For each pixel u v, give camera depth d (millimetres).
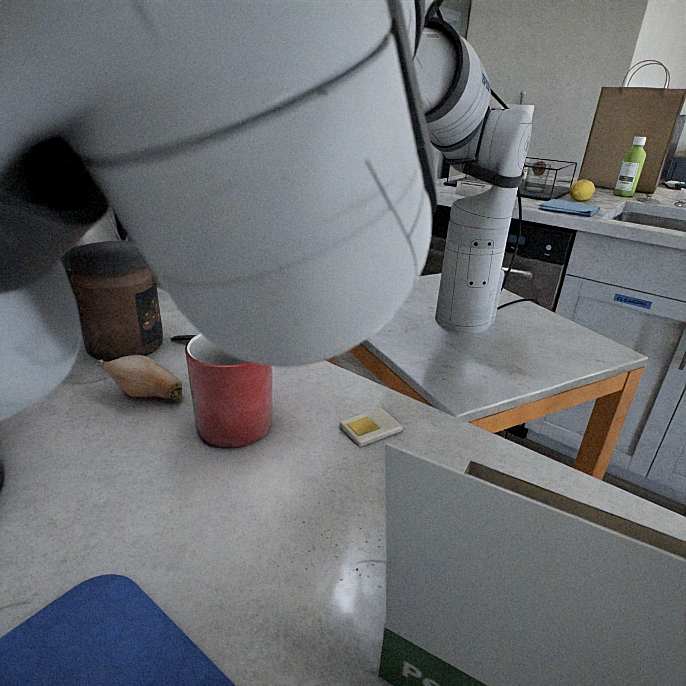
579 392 701
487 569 190
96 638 305
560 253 1568
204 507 409
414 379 662
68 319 122
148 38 68
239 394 446
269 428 497
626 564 150
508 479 390
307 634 318
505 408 629
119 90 73
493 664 233
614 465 1800
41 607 326
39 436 481
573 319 1632
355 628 323
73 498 412
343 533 392
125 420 509
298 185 85
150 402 539
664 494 1724
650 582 150
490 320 820
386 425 509
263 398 468
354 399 562
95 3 64
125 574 351
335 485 439
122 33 67
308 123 81
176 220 89
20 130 76
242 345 110
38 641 302
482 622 216
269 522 398
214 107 75
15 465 444
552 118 3368
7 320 98
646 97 1839
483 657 234
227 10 68
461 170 721
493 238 727
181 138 78
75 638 305
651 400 1567
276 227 89
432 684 272
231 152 79
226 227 88
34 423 498
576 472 468
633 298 1492
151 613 321
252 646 310
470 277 755
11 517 391
